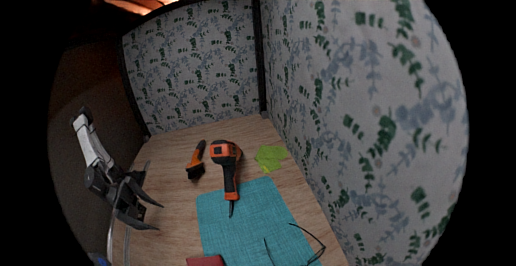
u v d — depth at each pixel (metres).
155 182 0.454
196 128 0.803
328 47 0.210
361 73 0.157
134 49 0.435
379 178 0.147
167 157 0.590
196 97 0.731
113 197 0.152
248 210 0.373
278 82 0.543
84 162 0.447
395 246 0.063
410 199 0.075
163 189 0.429
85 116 0.154
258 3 0.467
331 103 0.256
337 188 0.269
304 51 0.298
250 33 0.595
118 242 0.157
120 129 1.224
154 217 0.318
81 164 0.390
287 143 0.585
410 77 0.072
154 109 0.687
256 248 0.269
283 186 0.441
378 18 0.076
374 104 0.148
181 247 0.250
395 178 0.113
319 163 0.346
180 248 0.246
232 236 0.301
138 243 0.205
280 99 0.566
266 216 0.353
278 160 0.546
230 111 0.837
